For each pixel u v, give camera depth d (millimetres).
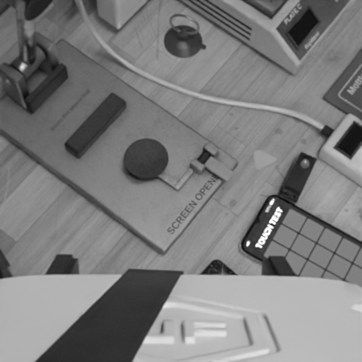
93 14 876
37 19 871
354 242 768
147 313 135
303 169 774
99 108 788
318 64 861
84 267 757
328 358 130
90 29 797
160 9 882
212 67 854
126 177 778
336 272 755
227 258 766
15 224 772
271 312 153
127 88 819
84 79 821
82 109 807
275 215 775
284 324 146
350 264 759
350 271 756
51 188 789
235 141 819
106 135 796
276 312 153
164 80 840
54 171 781
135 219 760
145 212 764
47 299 160
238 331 143
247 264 765
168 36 864
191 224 779
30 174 794
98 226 775
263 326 146
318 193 798
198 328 141
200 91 841
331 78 854
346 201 796
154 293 154
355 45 873
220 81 847
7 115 801
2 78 768
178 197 771
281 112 827
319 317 151
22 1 632
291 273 227
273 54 839
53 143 790
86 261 760
